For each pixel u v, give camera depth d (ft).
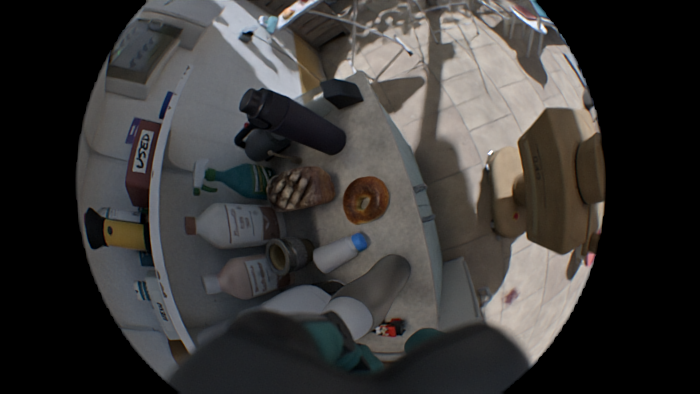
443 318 1.260
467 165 3.140
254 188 1.487
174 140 1.146
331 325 0.166
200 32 1.112
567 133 0.377
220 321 0.938
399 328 0.877
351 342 0.177
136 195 0.478
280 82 3.054
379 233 1.190
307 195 1.171
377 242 1.188
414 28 3.896
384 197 1.123
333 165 1.445
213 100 1.660
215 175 1.223
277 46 3.383
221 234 1.067
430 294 0.931
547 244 0.618
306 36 4.951
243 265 1.140
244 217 1.296
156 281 0.387
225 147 1.719
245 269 1.132
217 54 1.755
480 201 2.910
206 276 0.886
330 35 5.132
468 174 3.115
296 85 3.551
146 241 0.449
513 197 1.927
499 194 2.096
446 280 2.213
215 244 1.044
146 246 0.444
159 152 0.525
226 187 1.609
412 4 3.897
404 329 0.913
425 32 3.701
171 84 1.086
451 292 1.754
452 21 3.144
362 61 4.792
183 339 0.275
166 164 0.974
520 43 1.774
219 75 1.780
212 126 1.606
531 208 1.032
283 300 0.839
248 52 2.413
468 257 2.874
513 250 2.257
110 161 0.407
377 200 1.127
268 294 1.534
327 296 0.979
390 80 4.256
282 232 1.585
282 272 1.166
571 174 0.369
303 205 1.218
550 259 1.432
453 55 3.279
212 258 1.207
